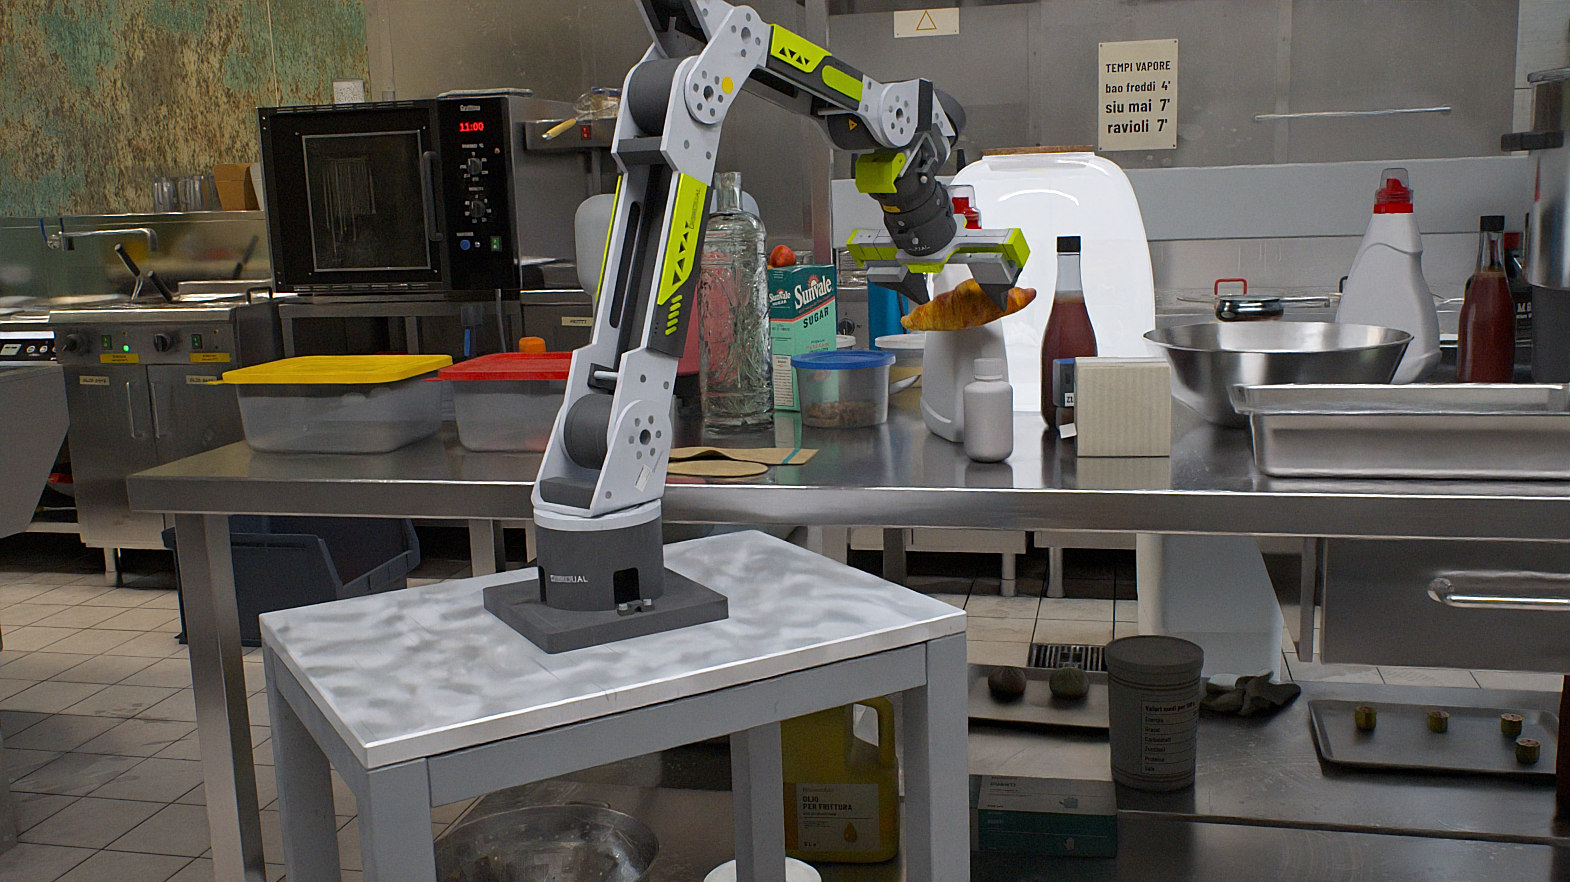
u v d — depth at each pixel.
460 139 4.063
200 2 4.945
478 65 4.759
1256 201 1.962
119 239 4.852
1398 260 1.792
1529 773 2.218
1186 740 2.233
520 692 0.913
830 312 1.797
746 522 1.352
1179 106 4.287
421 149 4.093
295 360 1.705
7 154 5.227
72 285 4.927
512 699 0.900
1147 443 1.406
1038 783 2.083
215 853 1.597
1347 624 1.271
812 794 1.980
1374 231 1.808
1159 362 1.417
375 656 0.994
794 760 1.975
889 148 1.319
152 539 4.313
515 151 4.093
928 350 1.566
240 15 4.920
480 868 1.911
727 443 1.563
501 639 1.022
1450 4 4.073
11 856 2.605
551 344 4.122
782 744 1.975
